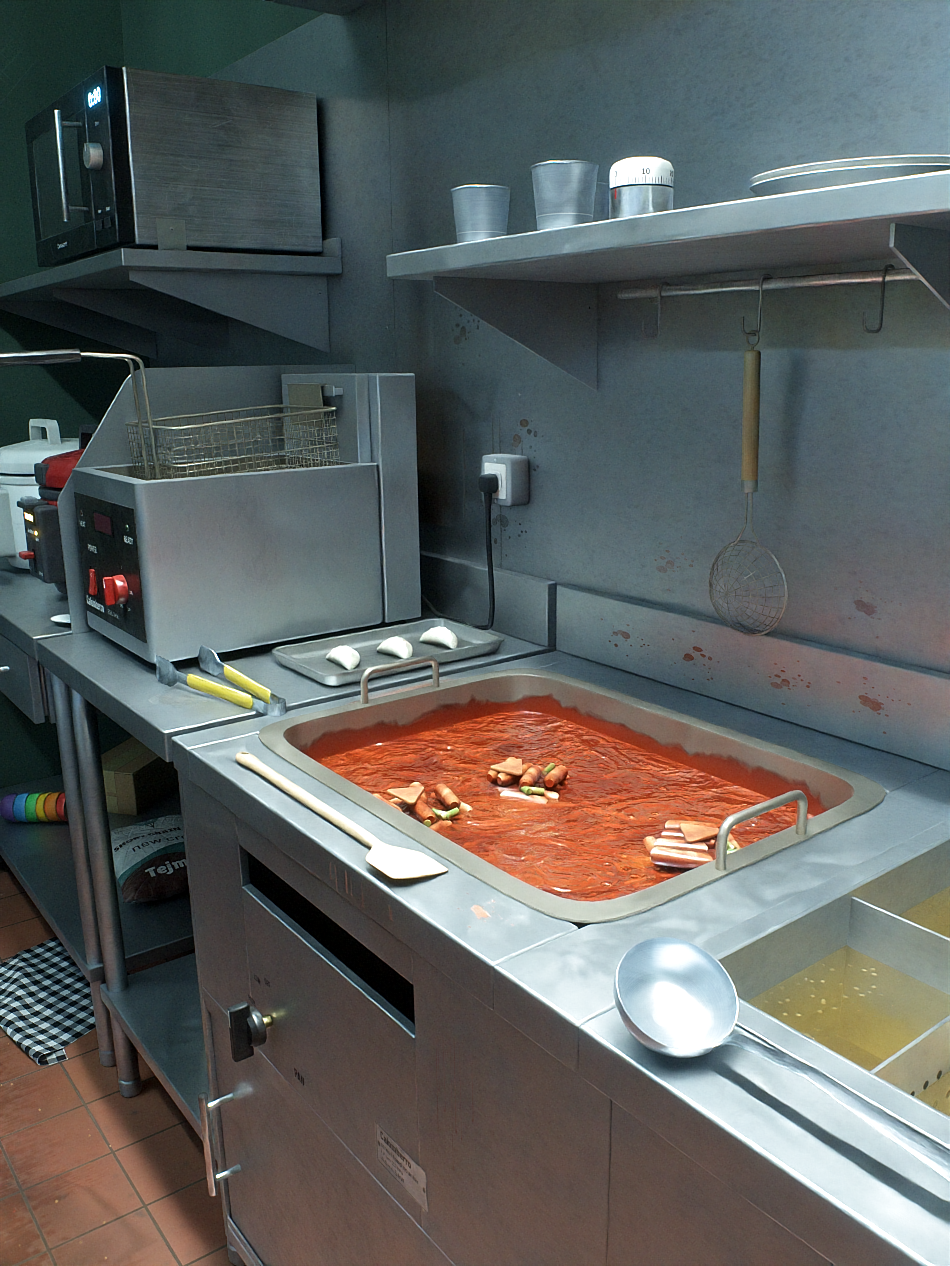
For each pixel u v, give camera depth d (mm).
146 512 1428
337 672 1412
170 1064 1633
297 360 2119
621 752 1310
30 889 2195
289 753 1174
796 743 1193
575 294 1398
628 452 1428
